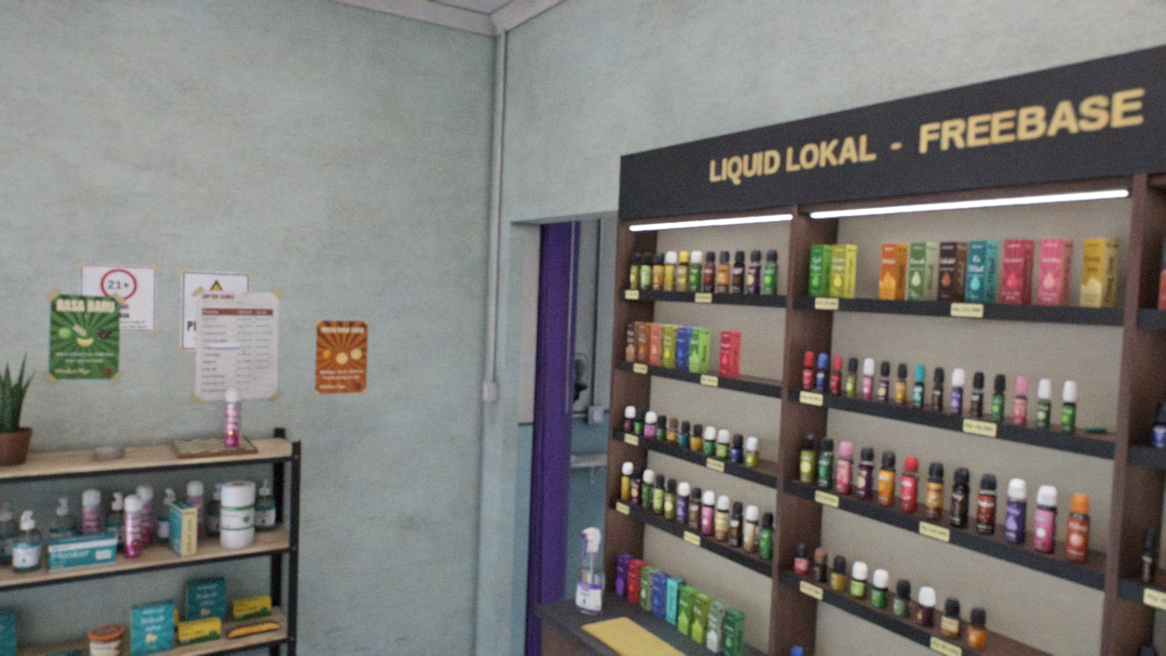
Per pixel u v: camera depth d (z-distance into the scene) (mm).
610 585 2573
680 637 2255
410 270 3470
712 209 2149
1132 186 1309
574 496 3995
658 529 2572
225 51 3029
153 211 2933
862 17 1943
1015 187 1471
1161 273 1291
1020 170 1453
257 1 3078
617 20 2816
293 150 3181
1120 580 1315
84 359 2844
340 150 3279
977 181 1522
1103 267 1395
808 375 1908
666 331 2359
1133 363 1298
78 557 2639
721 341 2159
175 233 2976
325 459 3323
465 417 3651
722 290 2163
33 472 2536
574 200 3045
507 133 3516
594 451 4043
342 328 3326
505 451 3546
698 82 2449
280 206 3168
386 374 3440
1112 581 1319
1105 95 1335
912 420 1641
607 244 4010
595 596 2377
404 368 3482
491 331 3632
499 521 3551
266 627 2994
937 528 1591
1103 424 1470
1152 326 1279
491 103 3626
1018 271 1487
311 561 3317
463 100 3553
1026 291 1493
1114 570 1317
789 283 1917
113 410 2903
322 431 3309
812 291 1898
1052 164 1406
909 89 1833
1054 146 1403
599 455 4005
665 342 2362
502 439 3534
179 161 2968
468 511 3688
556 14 3170
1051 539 1440
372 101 3337
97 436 2881
